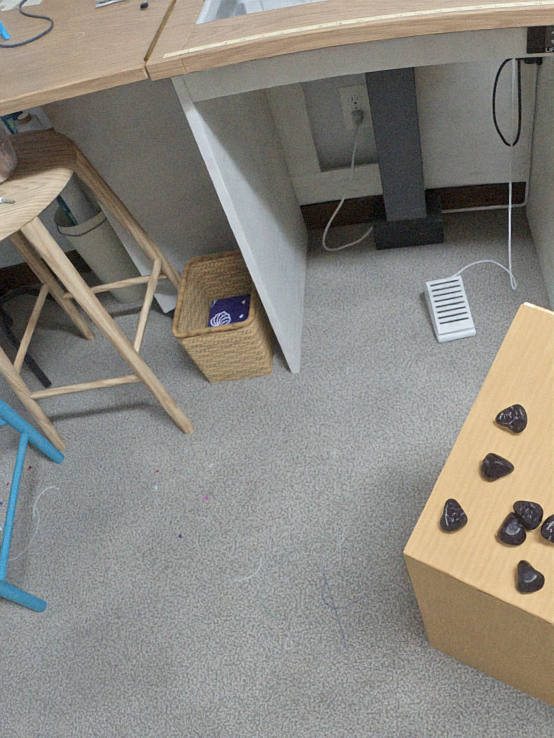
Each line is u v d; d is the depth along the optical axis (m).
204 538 1.193
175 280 1.301
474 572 0.588
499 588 0.579
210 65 0.665
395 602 1.102
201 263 1.294
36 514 1.258
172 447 1.298
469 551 0.593
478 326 1.367
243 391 1.346
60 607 1.153
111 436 1.330
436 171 1.382
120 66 0.661
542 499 0.589
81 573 1.183
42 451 1.256
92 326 1.501
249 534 1.188
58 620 1.141
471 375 1.307
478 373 1.308
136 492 1.256
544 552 0.578
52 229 1.461
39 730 1.043
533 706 1.000
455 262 1.465
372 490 1.206
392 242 1.484
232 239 1.385
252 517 1.204
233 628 1.106
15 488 1.122
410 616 1.089
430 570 0.613
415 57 0.715
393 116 1.148
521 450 0.603
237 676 1.066
